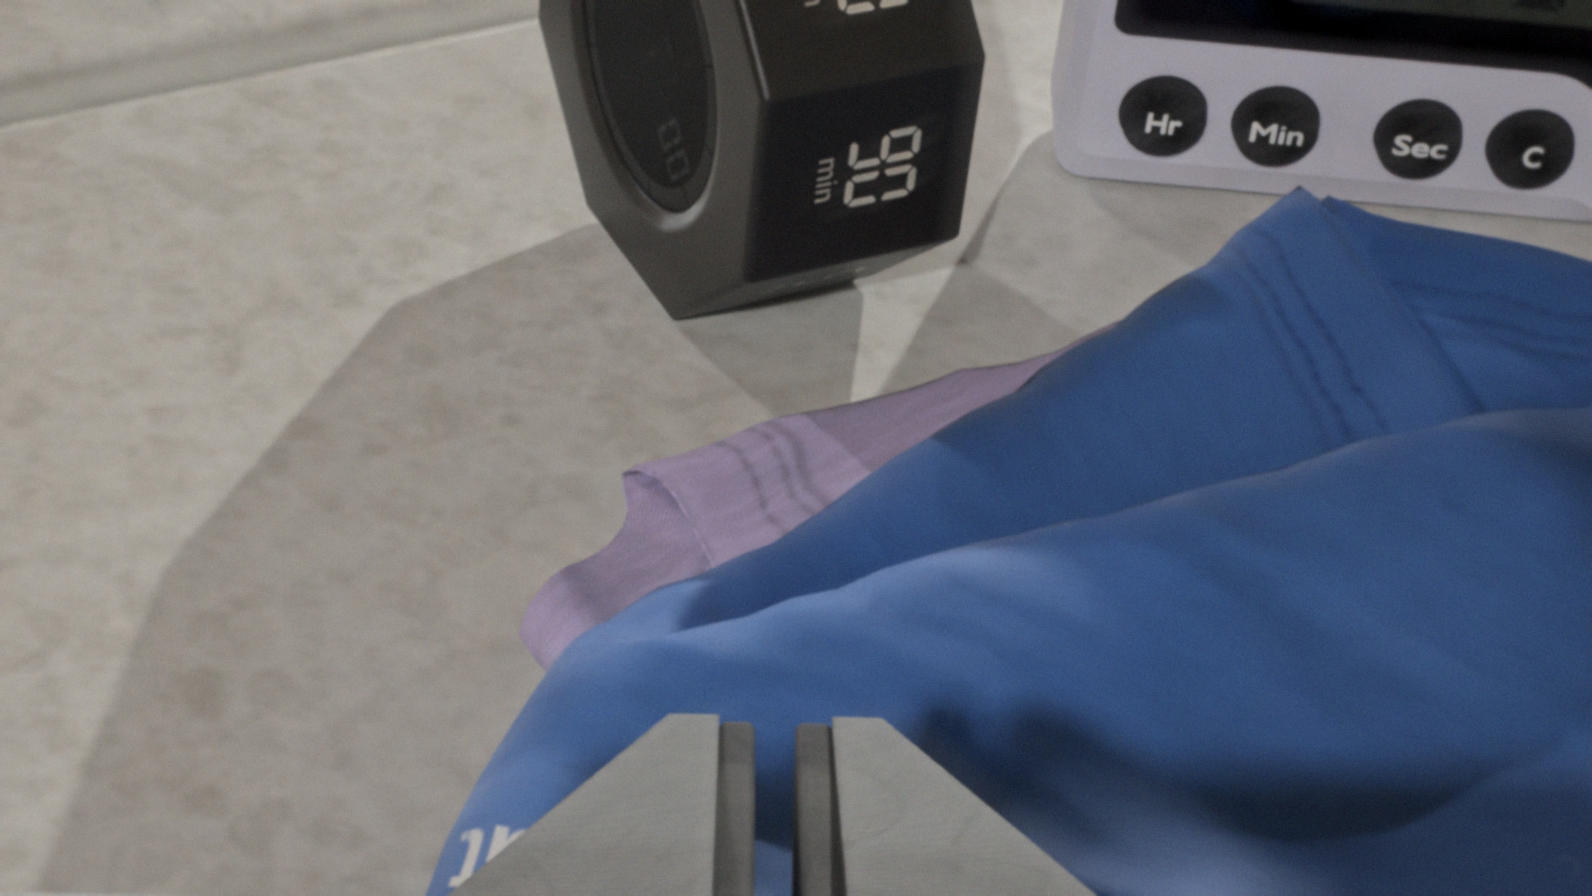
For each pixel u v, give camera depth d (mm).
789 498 419
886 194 428
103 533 410
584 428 434
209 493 418
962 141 428
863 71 415
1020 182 487
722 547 410
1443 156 478
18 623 397
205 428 428
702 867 162
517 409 436
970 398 440
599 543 417
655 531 415
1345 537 378
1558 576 387
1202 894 349
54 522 411
